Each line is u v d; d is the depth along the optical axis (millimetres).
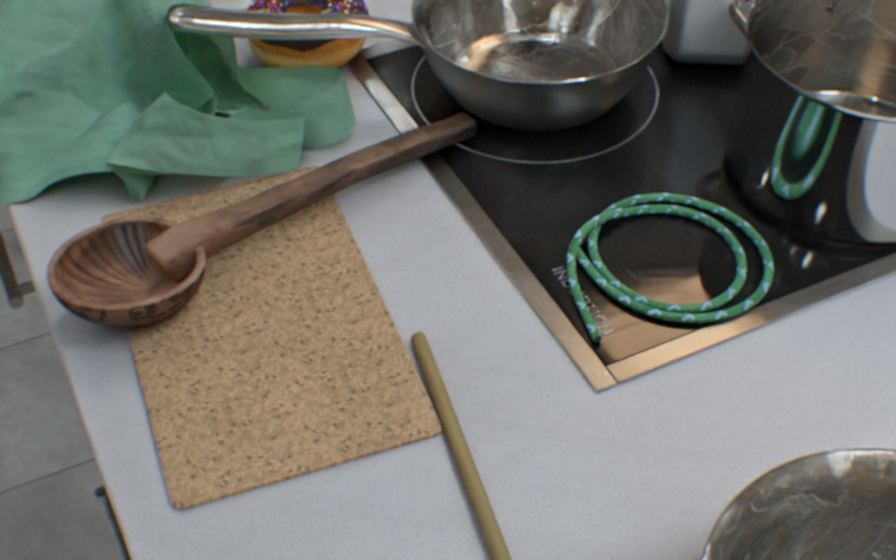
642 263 846
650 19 965
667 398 764
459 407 760
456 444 726
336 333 800
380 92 990
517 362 786
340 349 790
